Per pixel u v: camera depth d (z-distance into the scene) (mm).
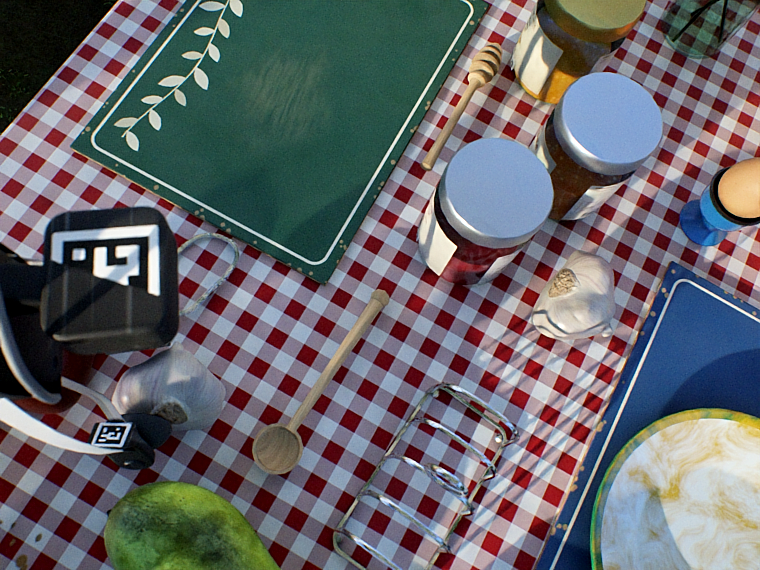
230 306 524
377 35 609
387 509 492
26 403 453
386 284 544
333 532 478
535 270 563
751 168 510
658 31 654
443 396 522
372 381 519
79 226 281
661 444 511
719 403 541
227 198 545
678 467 518
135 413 432
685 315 561
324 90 585
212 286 521
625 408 531
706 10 669
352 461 499
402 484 498
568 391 535
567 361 542
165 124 558
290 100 579
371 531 486
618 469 497
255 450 483
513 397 528
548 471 514
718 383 546
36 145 545
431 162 559
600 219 585
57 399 324
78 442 360
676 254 583
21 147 543
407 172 577
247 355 514
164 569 409
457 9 628
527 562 492
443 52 612
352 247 550
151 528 415
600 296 509
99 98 564
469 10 629
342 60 597
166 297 275
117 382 497
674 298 565
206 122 563
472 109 603
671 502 511
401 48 608
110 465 479
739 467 523
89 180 541
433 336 535
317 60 594
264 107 574
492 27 633
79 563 458
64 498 469
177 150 552
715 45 657
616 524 491
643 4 526
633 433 525
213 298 524
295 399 508
